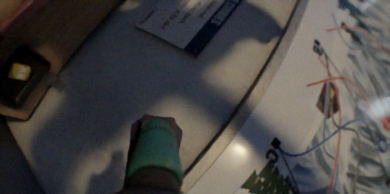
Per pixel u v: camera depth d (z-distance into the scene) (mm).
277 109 250
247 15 298
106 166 381
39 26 321
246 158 265
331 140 189
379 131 123
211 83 319
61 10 329
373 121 133
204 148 309
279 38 263
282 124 243
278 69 254
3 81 341
